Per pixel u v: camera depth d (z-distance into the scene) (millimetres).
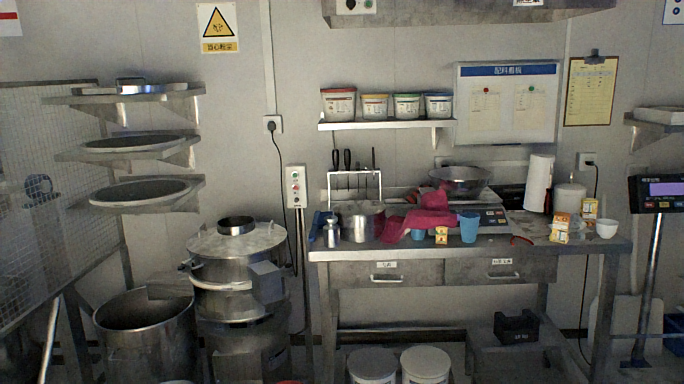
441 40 2073
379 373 1895
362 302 2424
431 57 2093
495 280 1686
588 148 2201
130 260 2364
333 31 2064
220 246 1778
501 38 2069
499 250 1622
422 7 1551
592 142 2194
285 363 2004
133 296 2165
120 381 1887
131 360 1806
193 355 2034
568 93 2125
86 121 2020
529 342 2006
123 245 2290
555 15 2010
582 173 2234
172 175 2240
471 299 2417
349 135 2189
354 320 2452
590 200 1761
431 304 2425
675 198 1840
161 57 2096
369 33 2066
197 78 2120
